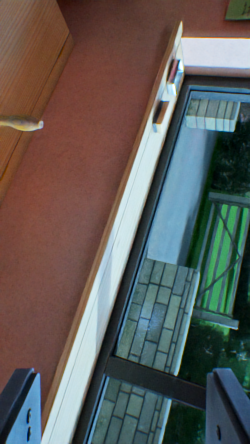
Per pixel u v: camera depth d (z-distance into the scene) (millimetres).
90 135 1237
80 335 935
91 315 983
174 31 1277
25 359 969
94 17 1493
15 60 1137
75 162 1204
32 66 1220
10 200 1203
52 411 858
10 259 1109
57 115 1313
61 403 901
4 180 1191
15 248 1121
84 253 1057
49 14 1256
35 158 1253
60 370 886
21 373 109
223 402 96
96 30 1456
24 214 1166
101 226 1081
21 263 1094
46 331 987
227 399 98
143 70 1303
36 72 1246
